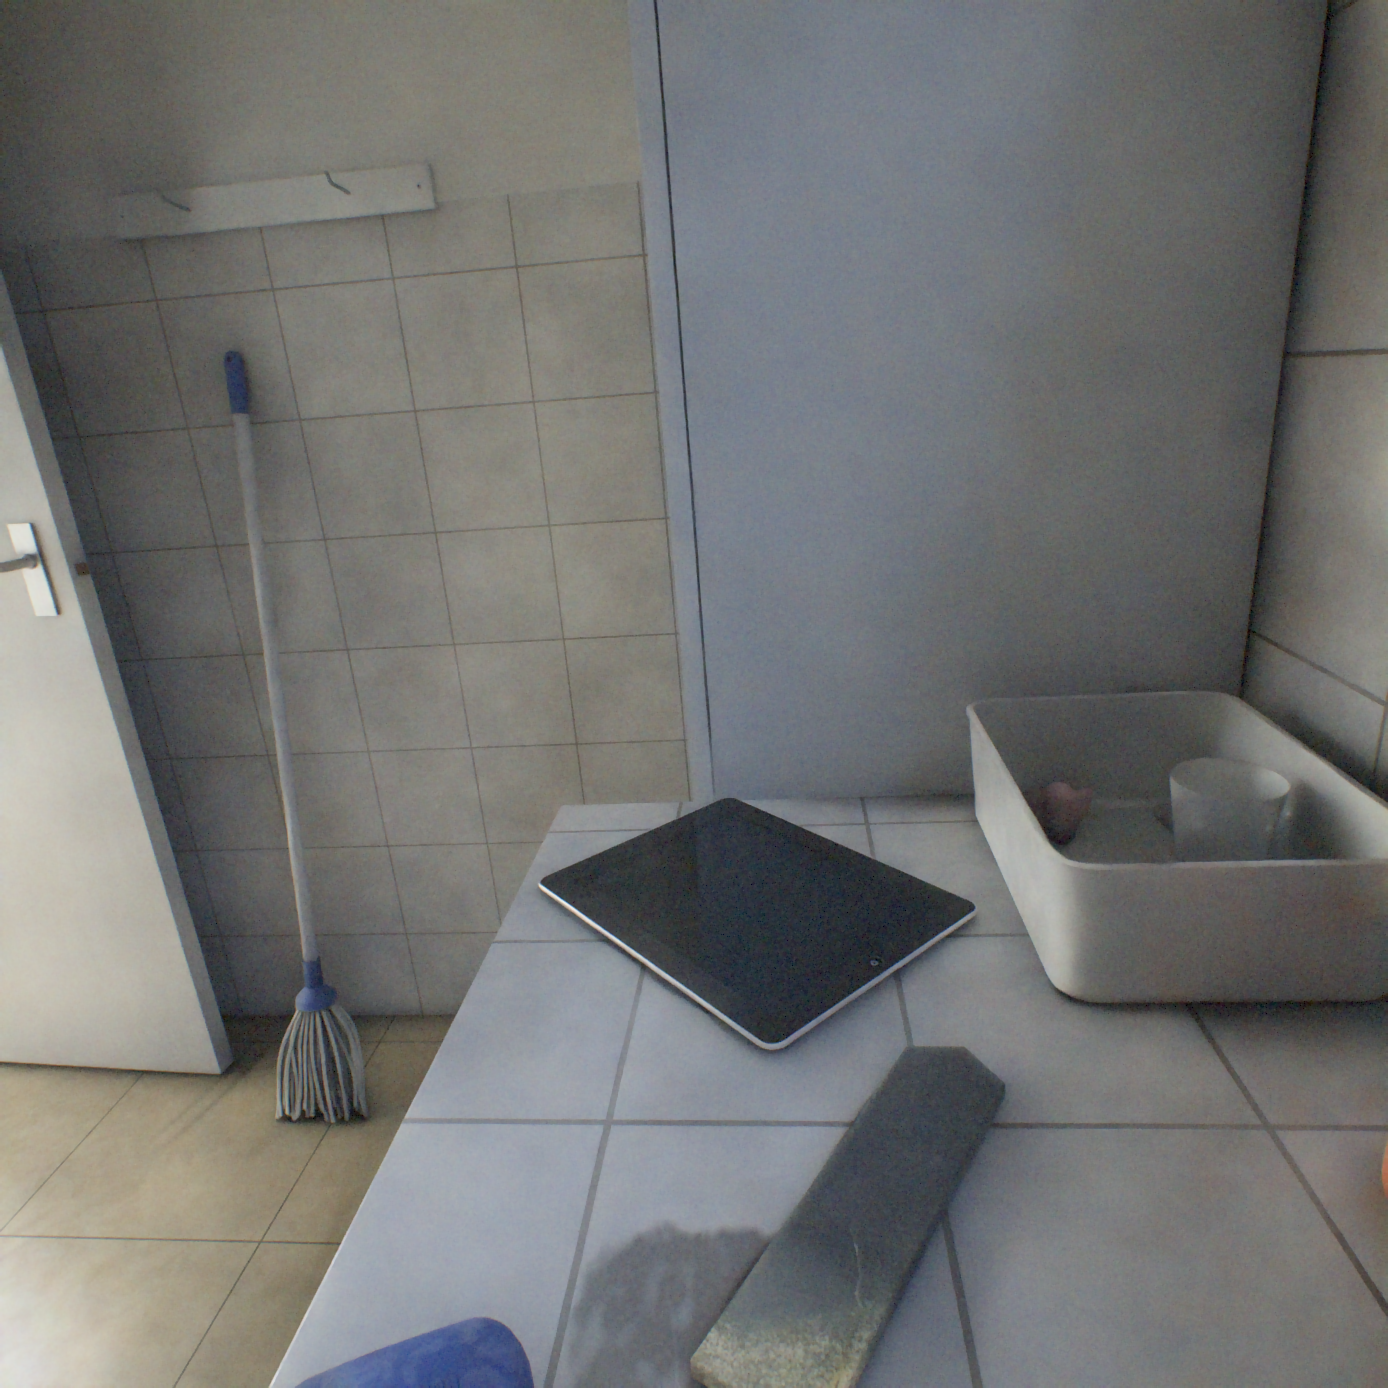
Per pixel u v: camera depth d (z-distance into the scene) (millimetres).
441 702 1665
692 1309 347
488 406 1483
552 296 1419
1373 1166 384
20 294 1488
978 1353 323
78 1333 1293
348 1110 1648
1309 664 624
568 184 1366
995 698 735
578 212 1377
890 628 723
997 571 701
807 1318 330
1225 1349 319
